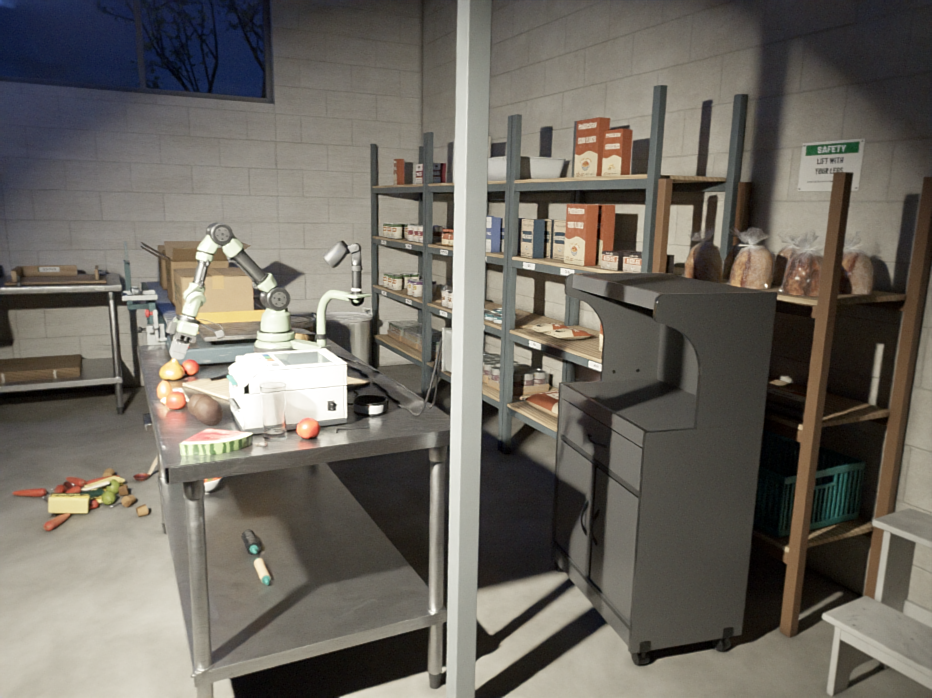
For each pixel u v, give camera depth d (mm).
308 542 2458
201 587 1743
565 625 2443
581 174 3539
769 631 2438
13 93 4750
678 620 2234
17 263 4935
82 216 5049
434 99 5737
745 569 2270
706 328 2055
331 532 2536
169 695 2068
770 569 2856
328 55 5567
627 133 3218
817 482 2747
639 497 2116
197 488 1690
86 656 2237
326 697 2068
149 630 2374
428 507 3365
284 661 1871
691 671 2218
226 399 2164
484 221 1724
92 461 3873
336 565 2307
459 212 1722
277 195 5595
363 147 5819
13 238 4898
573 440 2558
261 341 2272
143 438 4256
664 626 2223
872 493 2606
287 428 1870
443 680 2150
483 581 2715
